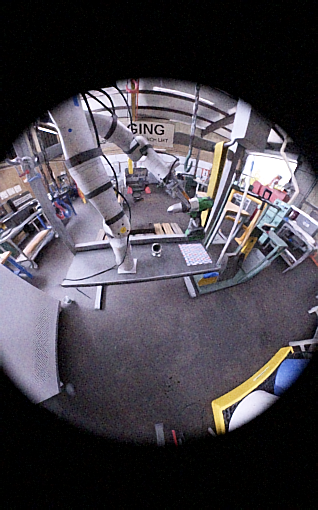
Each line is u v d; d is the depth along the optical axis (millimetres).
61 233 514
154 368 634
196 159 5132
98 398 393
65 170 3450
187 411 344
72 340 707
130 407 377
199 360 662
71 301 978
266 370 386
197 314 966
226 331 817
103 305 999
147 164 280
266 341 641
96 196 215
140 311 987
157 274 573
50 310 674
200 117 2312
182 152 4765
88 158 134
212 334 816
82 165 139
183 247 730
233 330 812
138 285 1185
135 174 3451
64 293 1032
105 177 197
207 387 478
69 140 86
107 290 1120
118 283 529
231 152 274
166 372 609
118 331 840
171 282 1223
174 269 599
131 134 177
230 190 507
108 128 130
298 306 800
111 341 770
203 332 838
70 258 1426
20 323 327
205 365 623
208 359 658
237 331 797
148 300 1070
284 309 841
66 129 66
